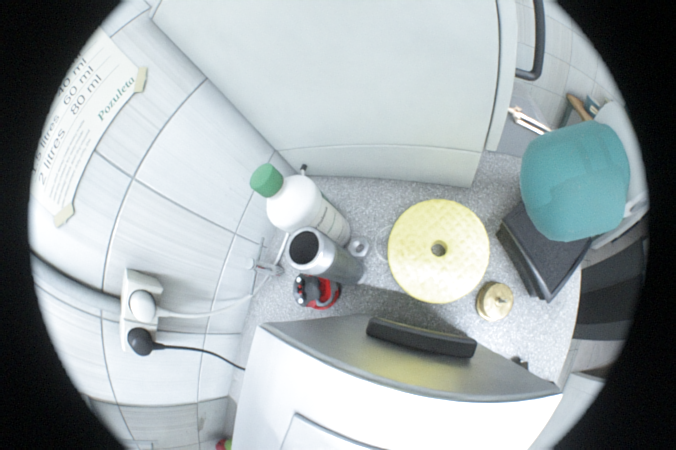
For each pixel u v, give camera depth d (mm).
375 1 76
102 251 101
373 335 128
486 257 207
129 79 80
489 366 75
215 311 227
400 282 242
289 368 73
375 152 276
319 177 404
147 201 162
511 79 90
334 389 63
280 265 355
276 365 76
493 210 242
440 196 288
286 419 61
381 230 307
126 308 110
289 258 168
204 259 255
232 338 307
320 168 371
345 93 188
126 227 136
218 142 245
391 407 51
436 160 243
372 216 322
